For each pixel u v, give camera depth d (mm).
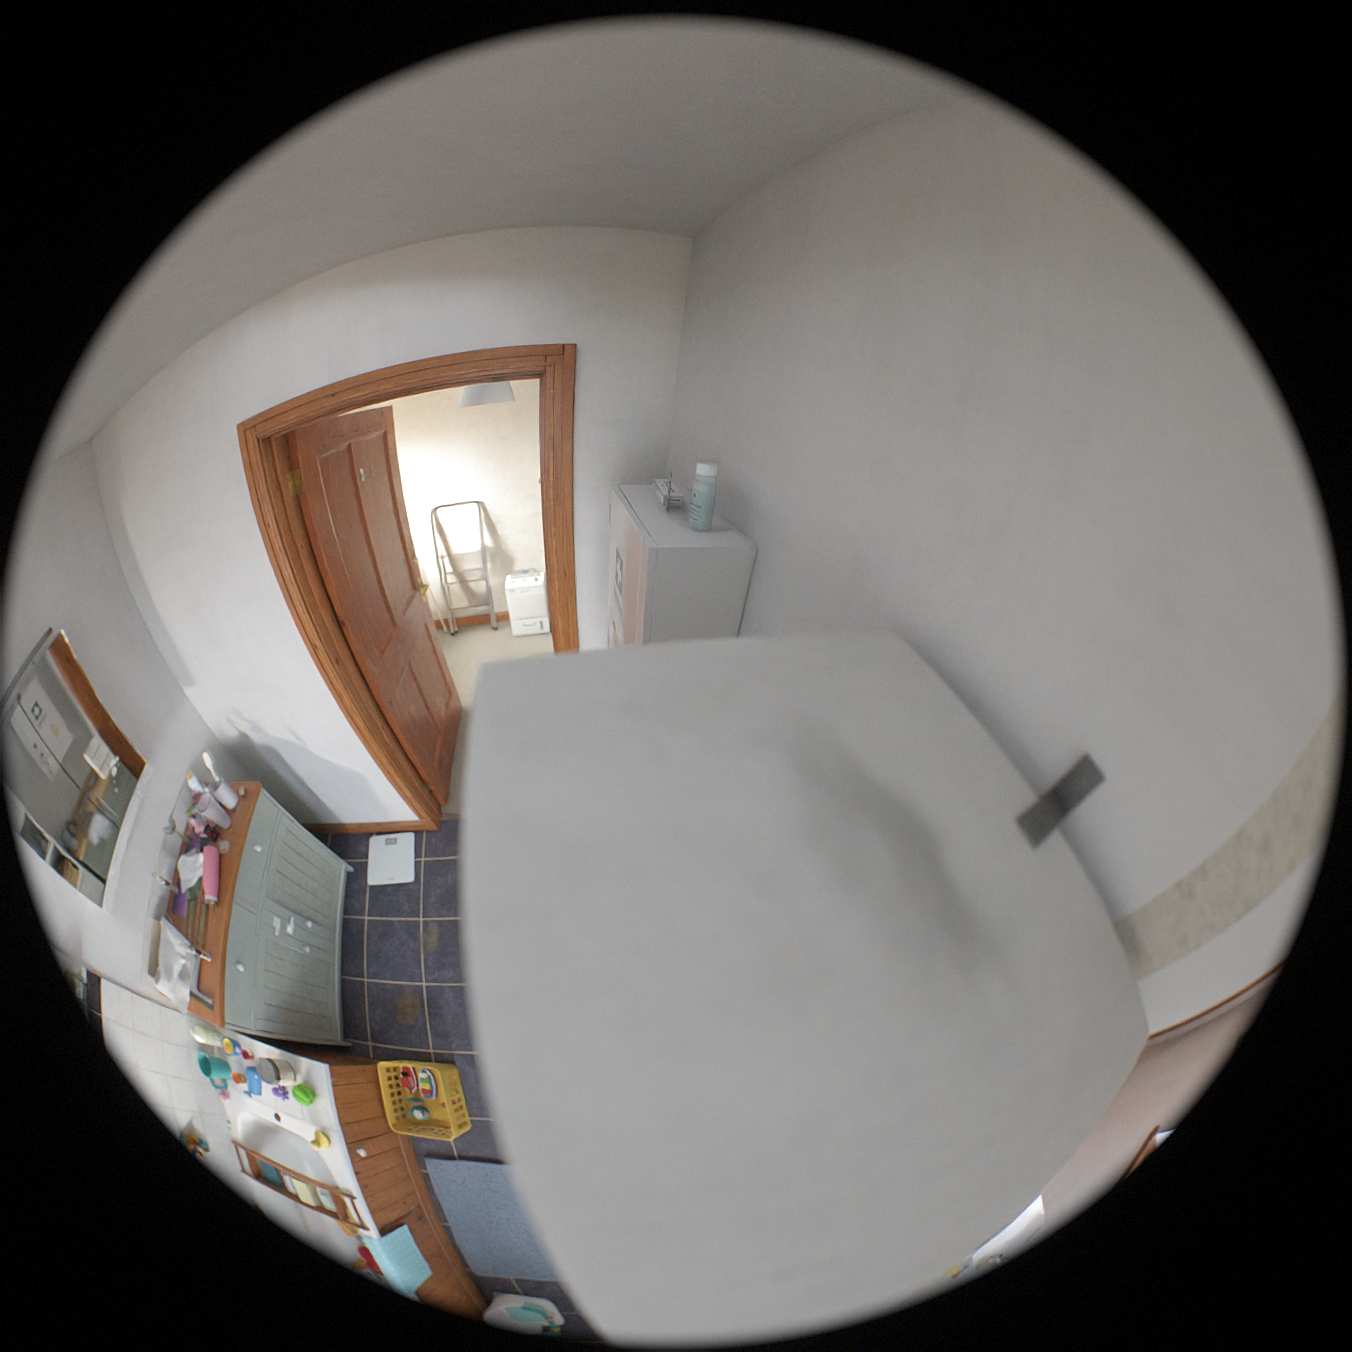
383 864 1544
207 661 758
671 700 218
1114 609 129
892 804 175
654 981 110
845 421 333
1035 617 191
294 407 476
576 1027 94
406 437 1992
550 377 700
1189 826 68
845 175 133
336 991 920
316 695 1061
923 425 243
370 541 1201
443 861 1665
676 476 888
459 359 592
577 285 555
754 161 181
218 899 535
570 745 187
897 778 188
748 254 367
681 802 170
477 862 135
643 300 618
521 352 631
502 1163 579
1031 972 96
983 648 240
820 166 145
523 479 2527
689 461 790
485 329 573
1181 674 84
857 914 132
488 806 156
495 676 218
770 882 143
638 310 636
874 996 104
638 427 857
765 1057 89
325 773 1318
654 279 581
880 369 262
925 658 302
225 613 711
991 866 144
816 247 247
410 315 474
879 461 307
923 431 246
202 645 714
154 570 446
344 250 228
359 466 1017
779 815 168
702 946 122
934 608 284
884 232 160
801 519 452
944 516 253
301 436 630
